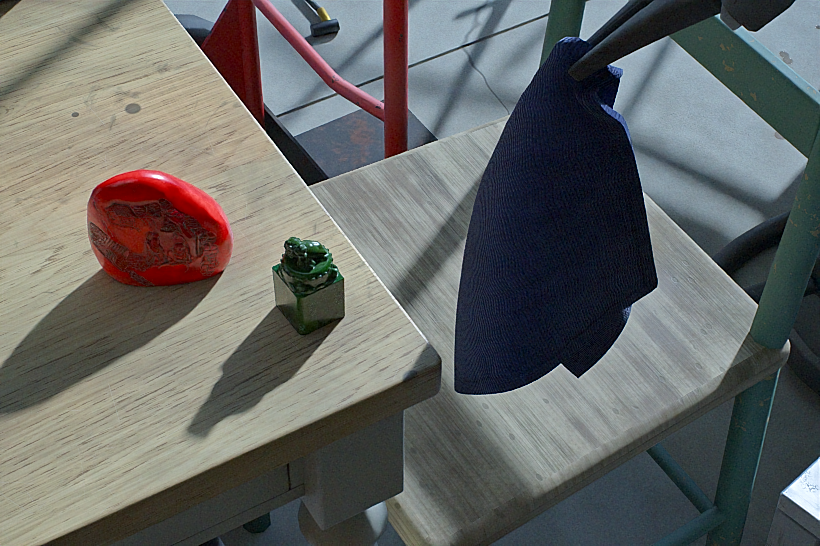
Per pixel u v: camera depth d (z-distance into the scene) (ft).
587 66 2.694
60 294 3.353
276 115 7.430
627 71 7.649
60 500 3.003
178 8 7.958
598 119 2.779
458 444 4.278
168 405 3.156
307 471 3.434
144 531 3.293
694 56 4.419
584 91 2.744
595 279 3.016
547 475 4.211
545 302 2.981
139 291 3.359
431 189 4.933
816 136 4.067
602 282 3.032
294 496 3.509
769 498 5.995
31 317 3.309
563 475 4.219
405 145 5.799
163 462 3.063
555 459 4.246
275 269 3.246
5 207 3.525
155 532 3.315
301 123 7.390
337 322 3.304
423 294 4.640
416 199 4.903
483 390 3.098
